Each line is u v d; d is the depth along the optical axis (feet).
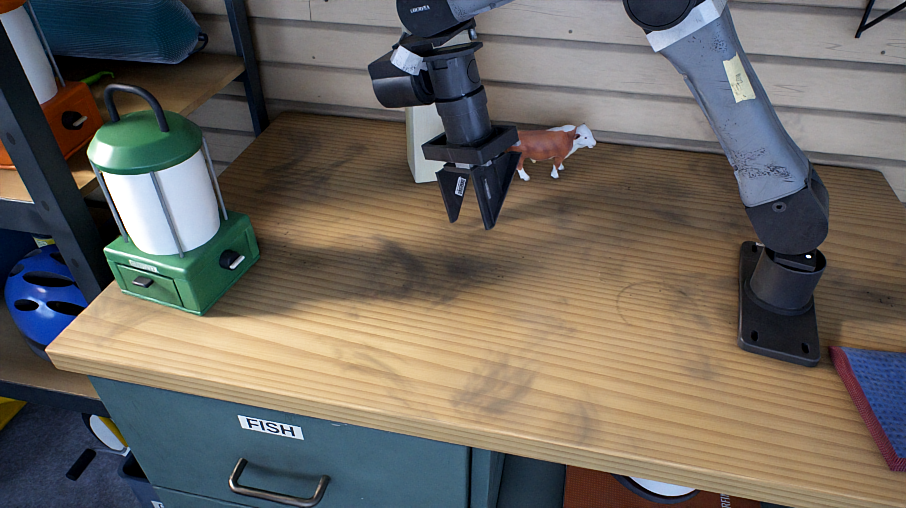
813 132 2.944
